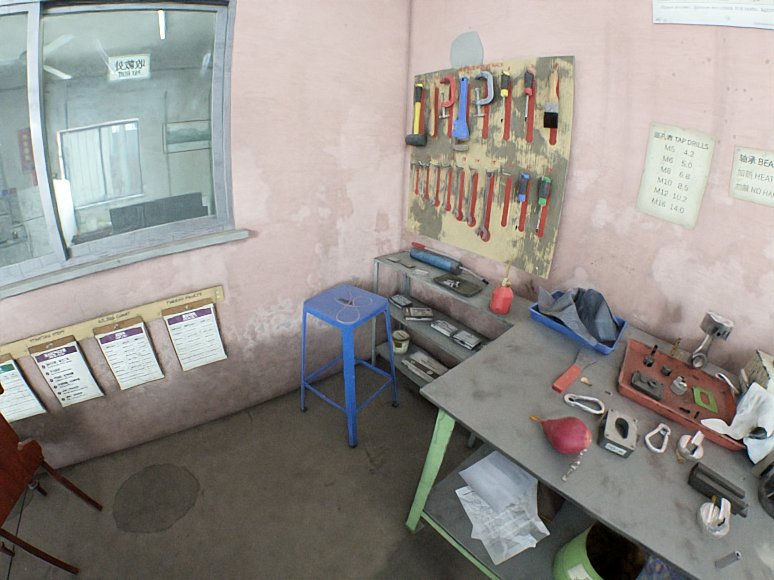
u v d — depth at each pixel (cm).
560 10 61.9
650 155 59.2
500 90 90.8
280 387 148.0
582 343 66.8
